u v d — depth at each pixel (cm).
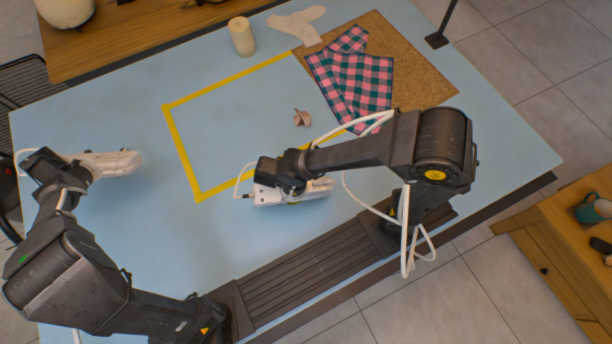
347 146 45.3
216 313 55.1
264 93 97.6
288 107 95.1
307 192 69.5
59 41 116.5
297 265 72.6
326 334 145.0
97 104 98.6
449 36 213.8
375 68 98.9
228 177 86.7
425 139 36.0
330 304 73.0
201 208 83.4
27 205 85.9
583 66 199.2
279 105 95.5
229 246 79.1
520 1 224.1
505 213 163.9
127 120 95.7
